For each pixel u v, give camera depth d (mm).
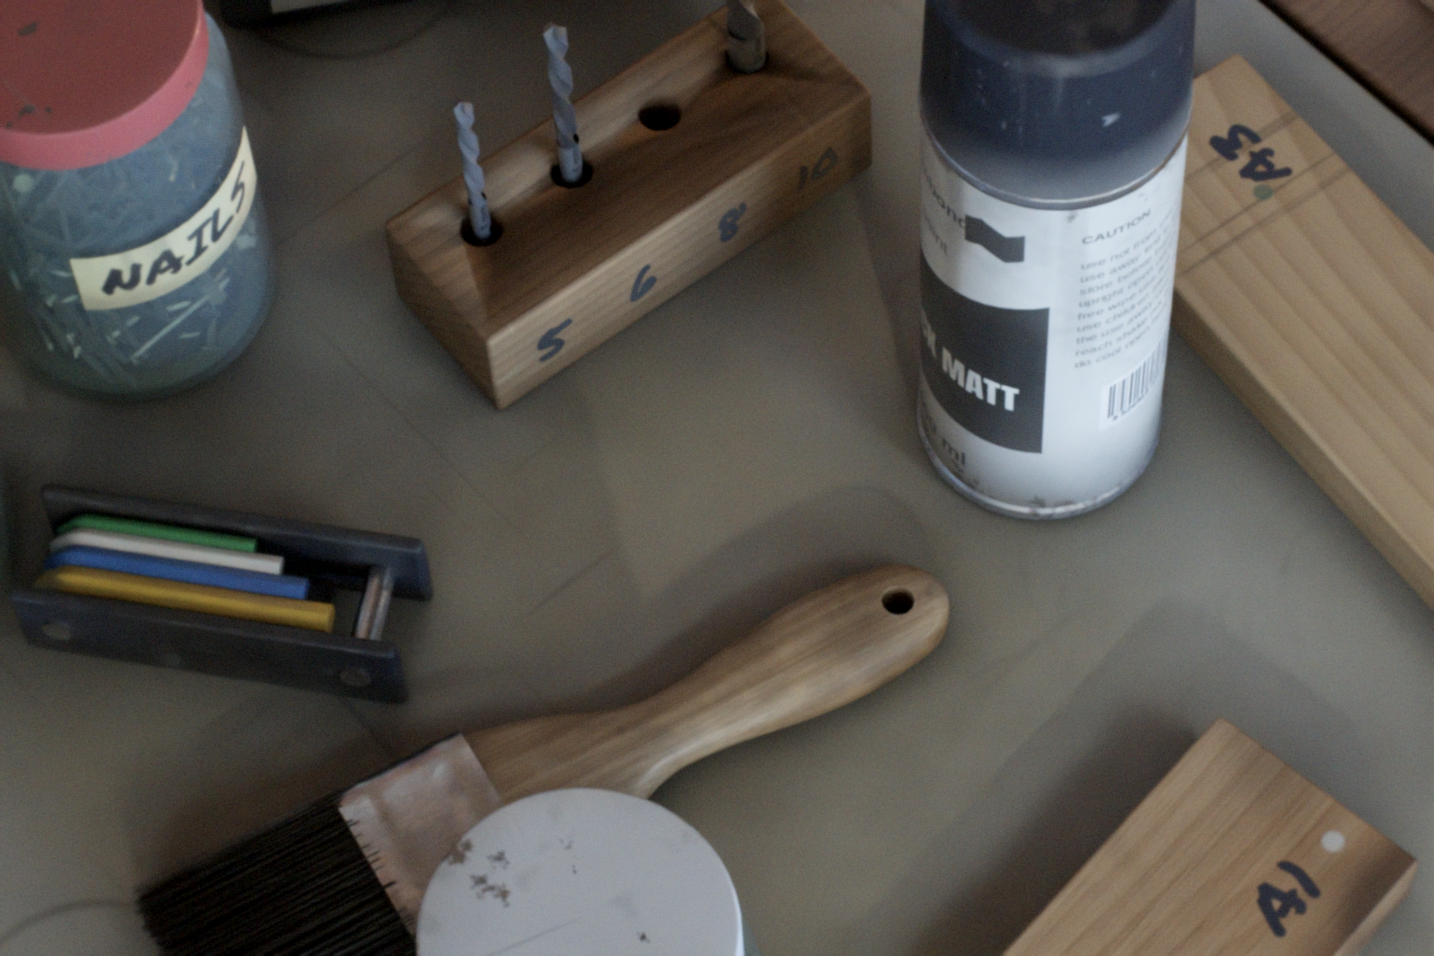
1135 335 1026
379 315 1132
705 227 1114
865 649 1057
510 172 1111
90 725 1070
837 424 1109
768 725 1052
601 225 1101
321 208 1151
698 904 900
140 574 1064
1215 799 1026
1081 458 1065
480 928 899
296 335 1130
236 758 1064
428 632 1081
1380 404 1083
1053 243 977
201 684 1075
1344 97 1158
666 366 1120
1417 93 1158
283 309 1135
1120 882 1016
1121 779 1051
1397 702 1059
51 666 1080
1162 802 1026
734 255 1136
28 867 1050
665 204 1104
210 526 1070
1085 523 1090
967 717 1062
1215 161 1125
